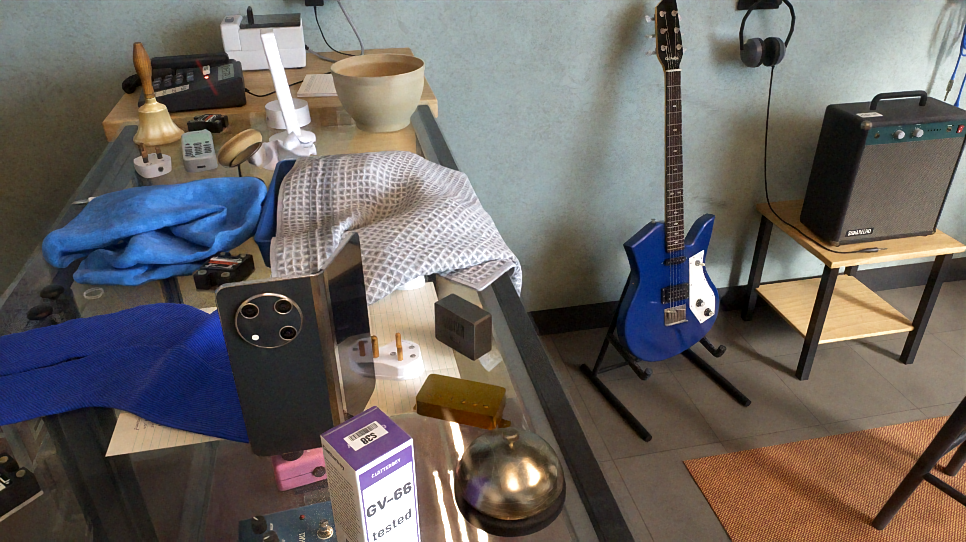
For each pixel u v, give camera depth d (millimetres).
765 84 2053
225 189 921
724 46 1969
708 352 2246
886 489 1755
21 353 685
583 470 566
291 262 760
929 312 2093
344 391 566
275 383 537
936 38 2097
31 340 703
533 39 1847
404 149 1441
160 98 1310
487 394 597
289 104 1147
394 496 449
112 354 681
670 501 1730
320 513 785
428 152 1185
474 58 1839
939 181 1924
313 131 1384
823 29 2006
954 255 2551
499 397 593
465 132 1933
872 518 1679
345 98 1190
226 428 593
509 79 1886
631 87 1970
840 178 1893
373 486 432
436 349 692
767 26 1966
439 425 1737
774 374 2149
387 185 944
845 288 2324
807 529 1652
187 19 1654
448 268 792
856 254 1932
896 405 2026
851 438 1908
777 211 2167
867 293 2297
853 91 2127
